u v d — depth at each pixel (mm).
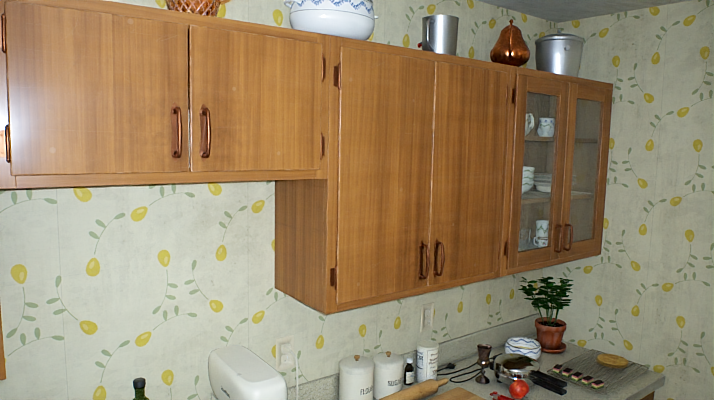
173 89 1138
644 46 2158
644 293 2211
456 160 1693
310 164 1367
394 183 1546
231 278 1613
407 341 2096
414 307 2099
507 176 1875
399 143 1541
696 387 2054
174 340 1524
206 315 1576
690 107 2027
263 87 1265
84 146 1044
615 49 2259
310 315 1803
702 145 2000
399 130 1536
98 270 1380
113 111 1070
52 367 1334
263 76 1262
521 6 2200
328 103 1393
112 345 1420
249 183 1617
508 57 1946
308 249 1518
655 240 2165
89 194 1348
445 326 2222
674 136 2083
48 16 980
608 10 2209
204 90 1179
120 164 1089
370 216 1504
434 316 2175
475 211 1774
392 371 1875
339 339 1889
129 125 1091
